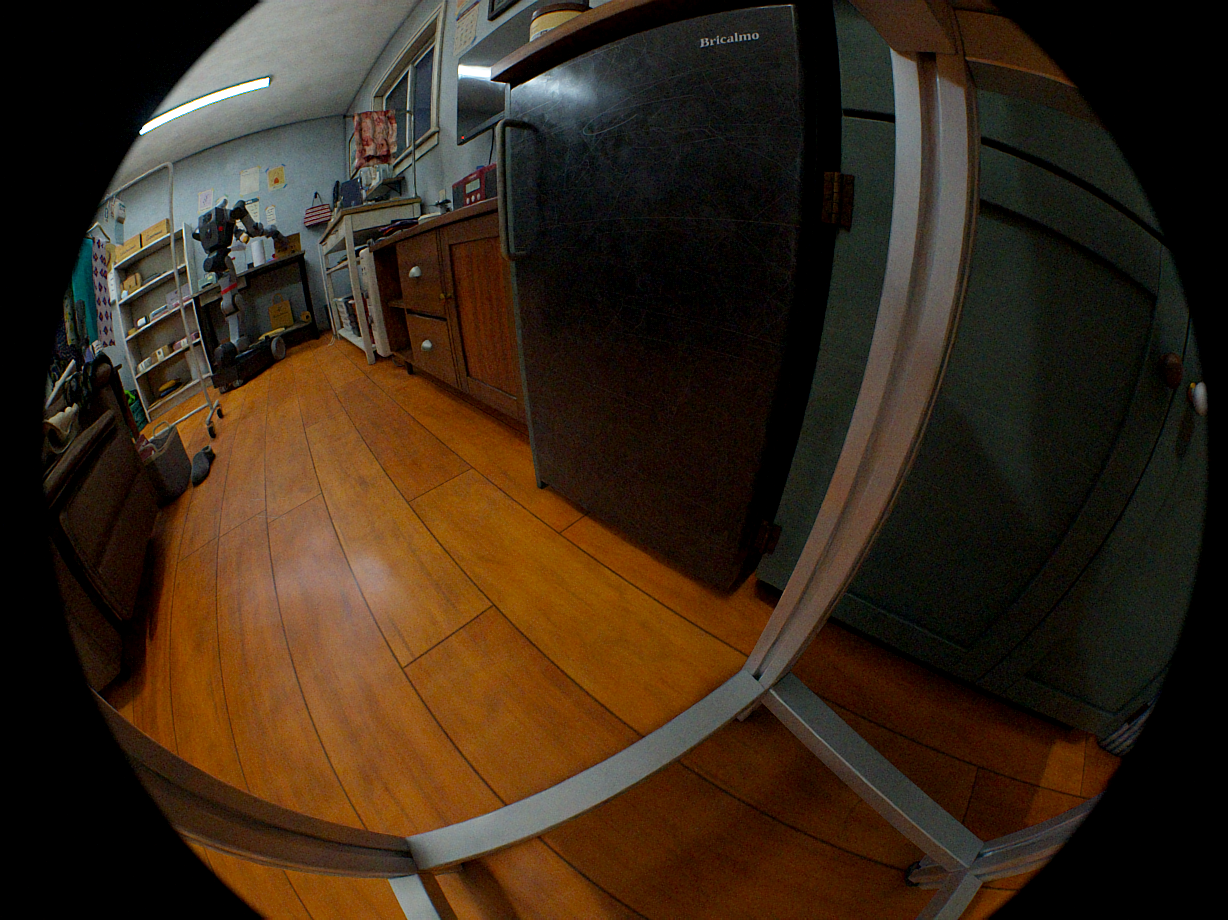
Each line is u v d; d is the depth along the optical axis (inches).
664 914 7.51
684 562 22.75
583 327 19.85
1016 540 9.33
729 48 7.85
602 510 26.37
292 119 59.56
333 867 3.01
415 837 6.98
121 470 12.90
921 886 4.79
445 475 34.45
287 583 21.29
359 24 29.42
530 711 16.67
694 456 18.61
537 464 31.33
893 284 5.51
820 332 17.32
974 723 12.12
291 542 25.06
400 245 37.83
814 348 17.21
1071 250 4.38
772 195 10.55
